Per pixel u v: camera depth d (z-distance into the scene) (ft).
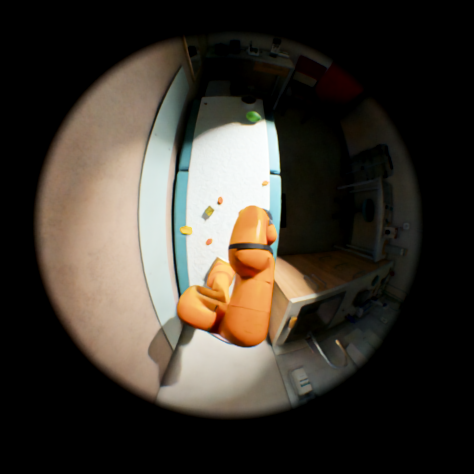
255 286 0.524
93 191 0.511
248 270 0.542
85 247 0.452
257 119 1.704
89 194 0.476
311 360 1.008
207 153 1.888
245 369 1.145
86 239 0.467
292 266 3.049
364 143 2.526
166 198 1.829
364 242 3.286
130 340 0.616
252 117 1.668
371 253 2.800
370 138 2.088
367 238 3.128
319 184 4.212
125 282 0.847
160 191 1.557
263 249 0.573
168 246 1.964
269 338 1.895
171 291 1.859
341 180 4.193
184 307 0.571
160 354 0.987
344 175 4.167
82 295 0.333
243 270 0.549
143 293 1.110
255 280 0.548
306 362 1.006
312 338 1.410
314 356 1.073
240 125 1.836
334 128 3.886
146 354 0.725
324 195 4.258
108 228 0.703
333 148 4.028
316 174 4.169
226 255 2.055
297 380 0.638
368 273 1.615
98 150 0.456
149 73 0.486
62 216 0.266
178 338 1.707
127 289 0.852
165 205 1.757
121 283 0.787
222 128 1.839
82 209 0.428
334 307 1.616
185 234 2.013
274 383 0.759
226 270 1.828
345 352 0.578
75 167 0.305
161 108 1.013
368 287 1.570
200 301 0.636
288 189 4.224
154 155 1.235
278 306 1.933
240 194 1.965
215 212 1.986
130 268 0.964
